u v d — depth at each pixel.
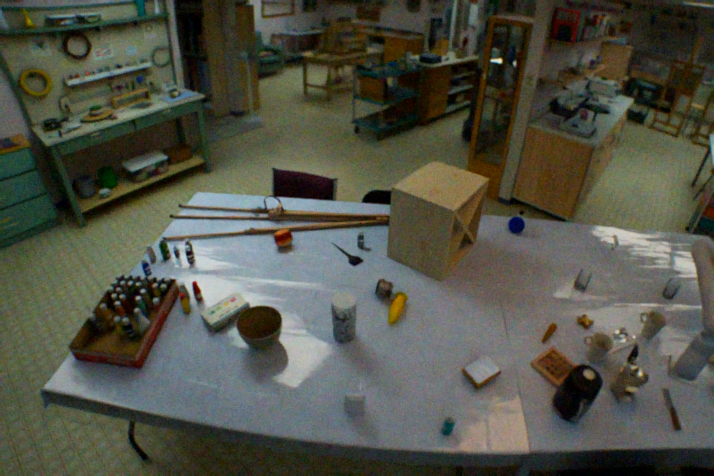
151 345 1.491
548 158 3.565
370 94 5.039
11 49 2.813
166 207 3.726
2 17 2.645
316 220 2.302
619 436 1.260
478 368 1.490
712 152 3.865
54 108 3.232
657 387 1.428
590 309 1.802
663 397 1.387
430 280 1.935
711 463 1.269
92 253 3.081
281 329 1.517
